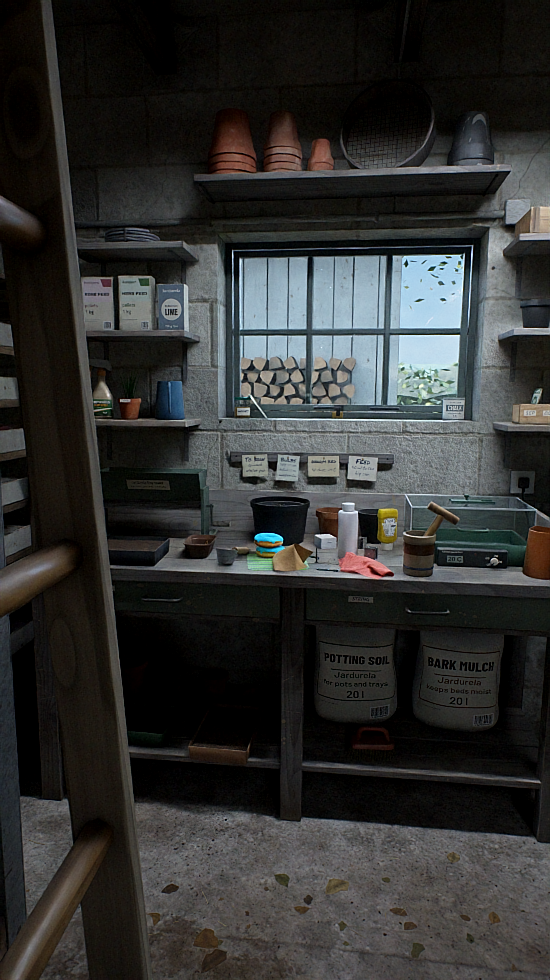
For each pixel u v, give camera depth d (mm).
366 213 2283
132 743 2158
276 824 2059
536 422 2170
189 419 2396
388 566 2030
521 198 2232
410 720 2334
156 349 2468
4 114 483
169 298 2282
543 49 2154
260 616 1977
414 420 2466
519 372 2321
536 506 2387
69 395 511
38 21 470
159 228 2397
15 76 478
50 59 481
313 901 1747
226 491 2494
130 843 571
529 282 2270
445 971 1537
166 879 1822
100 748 556
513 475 2335
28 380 513
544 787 1953
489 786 2268
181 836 1999
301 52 2245
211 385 2464
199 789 2238
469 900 1753
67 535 529
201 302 2420
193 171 2350
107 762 557
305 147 2291
